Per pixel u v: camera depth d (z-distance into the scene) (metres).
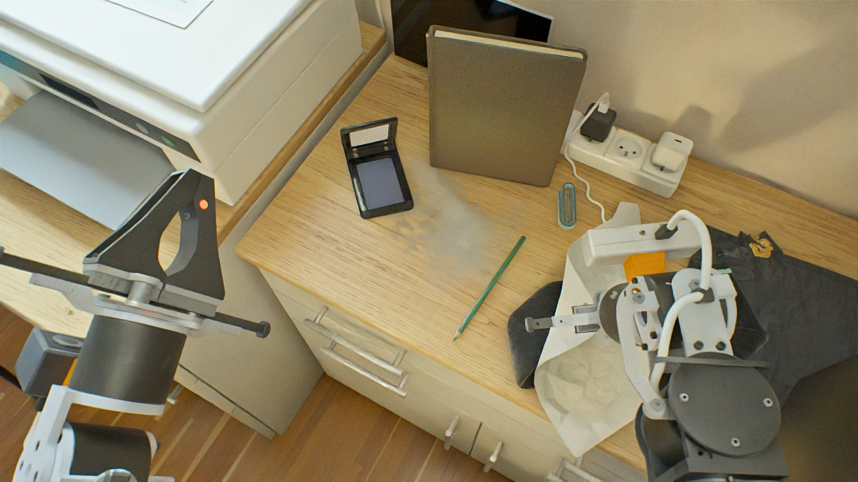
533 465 0.975
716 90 0.737
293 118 0.794
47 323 0.682
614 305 0.465
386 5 0.910
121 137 0.762
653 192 0.790
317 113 0.838
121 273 0.344
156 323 0.344
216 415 1.353
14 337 1.445
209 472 1.293
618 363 0.656
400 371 0.751
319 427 1.339
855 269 0.736
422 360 0.773
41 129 0.768
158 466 1.299
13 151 0.751
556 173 0.808
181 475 1.290
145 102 0.650
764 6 0.624
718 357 0.352
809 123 0.709
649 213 0.777
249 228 0.806
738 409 0.334
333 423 1.344
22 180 0.780
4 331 1.452
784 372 0.672
